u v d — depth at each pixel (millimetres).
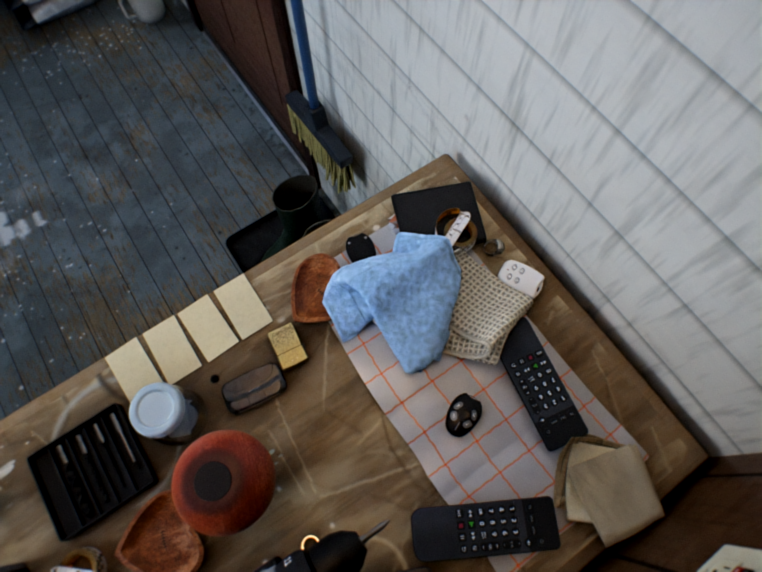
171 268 1710
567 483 614
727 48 371
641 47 434
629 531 587
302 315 686
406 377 670
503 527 586
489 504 595
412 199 752
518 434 645
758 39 349
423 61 757
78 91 1992
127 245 1742
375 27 826
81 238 1753
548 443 620
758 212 423
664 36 410
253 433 648
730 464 610
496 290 693
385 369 676
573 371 675
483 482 623
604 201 585
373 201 771
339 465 633
